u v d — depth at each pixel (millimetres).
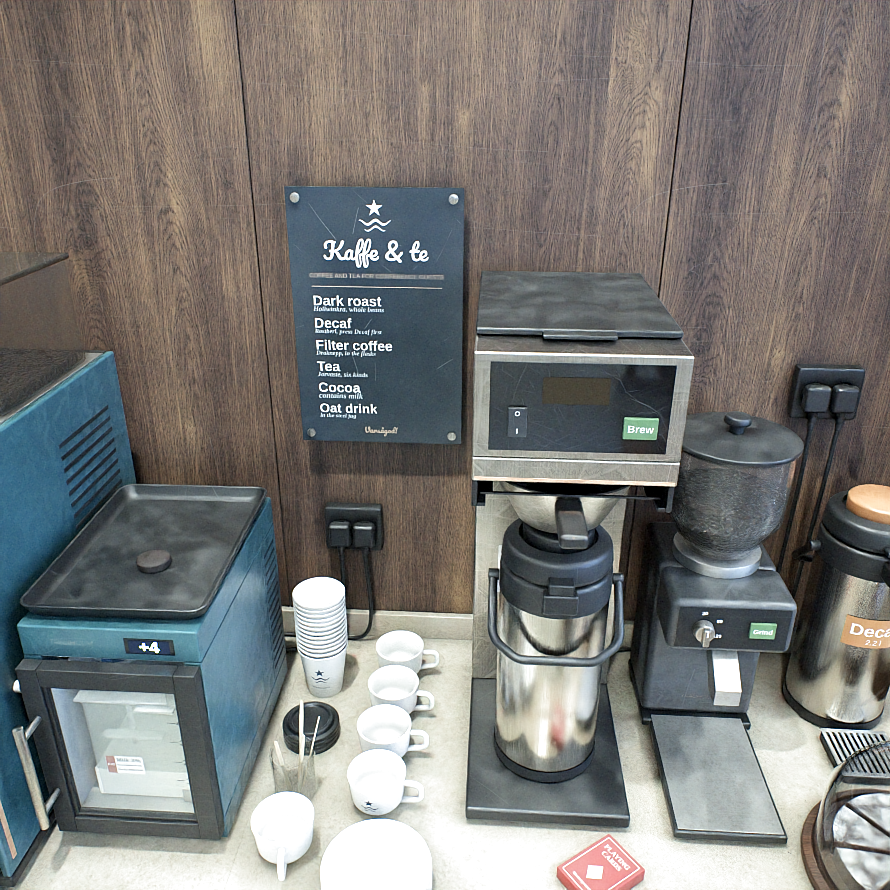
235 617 1090
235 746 1106
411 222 1170
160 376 1323
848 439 1291
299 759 1170
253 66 1120
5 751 987
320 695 1342
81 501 1154
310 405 1301
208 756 1001
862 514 1164
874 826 1074
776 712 1317
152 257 1242
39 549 1049
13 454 986
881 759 1203
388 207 1164
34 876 1044
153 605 986
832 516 1187
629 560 1410
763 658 1440
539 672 1065
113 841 1092
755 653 1225
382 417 1301
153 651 957
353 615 1478
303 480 1387
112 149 1179
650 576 1241
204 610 962
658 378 829
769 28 1060
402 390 1280
